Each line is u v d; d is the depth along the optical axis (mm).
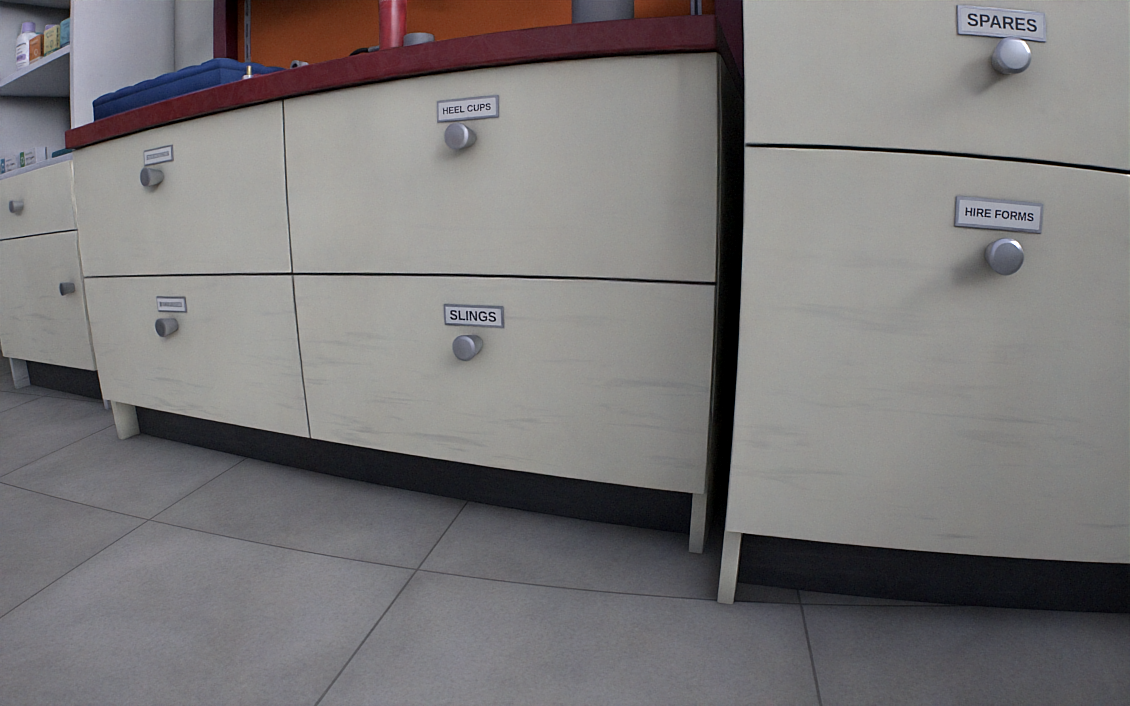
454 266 777
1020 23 427
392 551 796
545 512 896
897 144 494
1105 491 492
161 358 1016
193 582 700
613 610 675
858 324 544
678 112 644
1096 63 412
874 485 573
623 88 656
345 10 1185
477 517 888
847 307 544
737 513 627
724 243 734
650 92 648
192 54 1373
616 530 848
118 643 573
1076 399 486
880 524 579
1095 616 566
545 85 683
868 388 554
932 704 493
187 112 849
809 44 497
